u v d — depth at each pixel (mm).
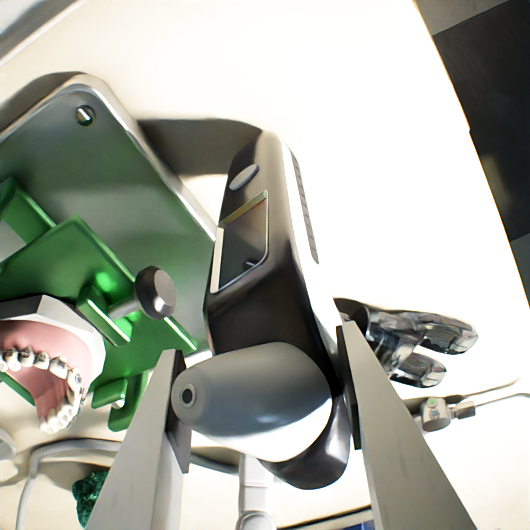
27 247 249
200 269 321
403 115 262
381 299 339
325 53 243
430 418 391
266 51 243
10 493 525
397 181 286
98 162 276
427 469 122
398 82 251
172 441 149
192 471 472
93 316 258
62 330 259
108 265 253
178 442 151
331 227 305
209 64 247
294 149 275
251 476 358
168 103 259
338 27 235
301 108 261
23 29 226
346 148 274
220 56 245
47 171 279
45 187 285
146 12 231
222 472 457
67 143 269
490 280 329
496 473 483
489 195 294
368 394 145
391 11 230
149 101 259
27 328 253
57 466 479
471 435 438
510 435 441
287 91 256
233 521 538
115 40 239
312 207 297
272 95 257
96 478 454
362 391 146
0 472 496
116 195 289
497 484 498
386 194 291
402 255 317
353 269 324
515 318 350
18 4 222
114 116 248
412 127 266
